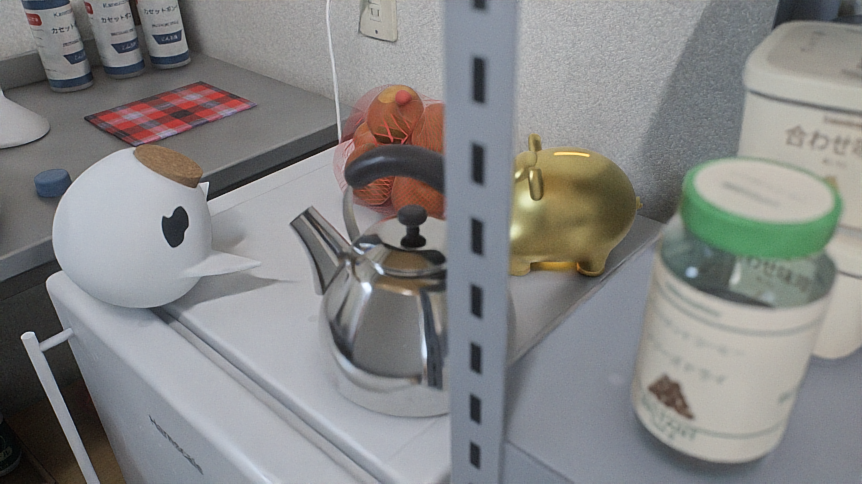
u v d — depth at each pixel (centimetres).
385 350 50.9
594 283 67.1
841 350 42.0
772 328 30.2
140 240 58.2
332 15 104.6
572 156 64.9
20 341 136.9
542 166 64.7
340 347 52.9
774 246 28.7
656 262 33.6
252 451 51.4
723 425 33.6
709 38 67.5
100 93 114.8
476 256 33.2
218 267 62.6
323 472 49.7
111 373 67.2
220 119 104.1
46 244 77.0
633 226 75.6
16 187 87.3
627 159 79.6
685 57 69.9
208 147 95.8
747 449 34.5
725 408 33.0
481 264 33.2
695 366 32.6
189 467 61.5
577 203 62.6
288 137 97.9
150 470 73.9
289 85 115.6
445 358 51.0
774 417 33.7
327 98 110.2
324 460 50.7
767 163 32.9
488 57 27.6
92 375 74.0
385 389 51.9
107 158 61.2
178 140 98.1
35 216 81.0
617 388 41.7
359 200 81.1
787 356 31.3
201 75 121.0
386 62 100.7
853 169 37.0
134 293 59.7
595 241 64.0
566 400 41.0
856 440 38.0
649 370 35.5
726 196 30.4
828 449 37.5
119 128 101.2
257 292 67.3
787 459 37.1
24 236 77.3
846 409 39.9
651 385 35.6
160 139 98.5
